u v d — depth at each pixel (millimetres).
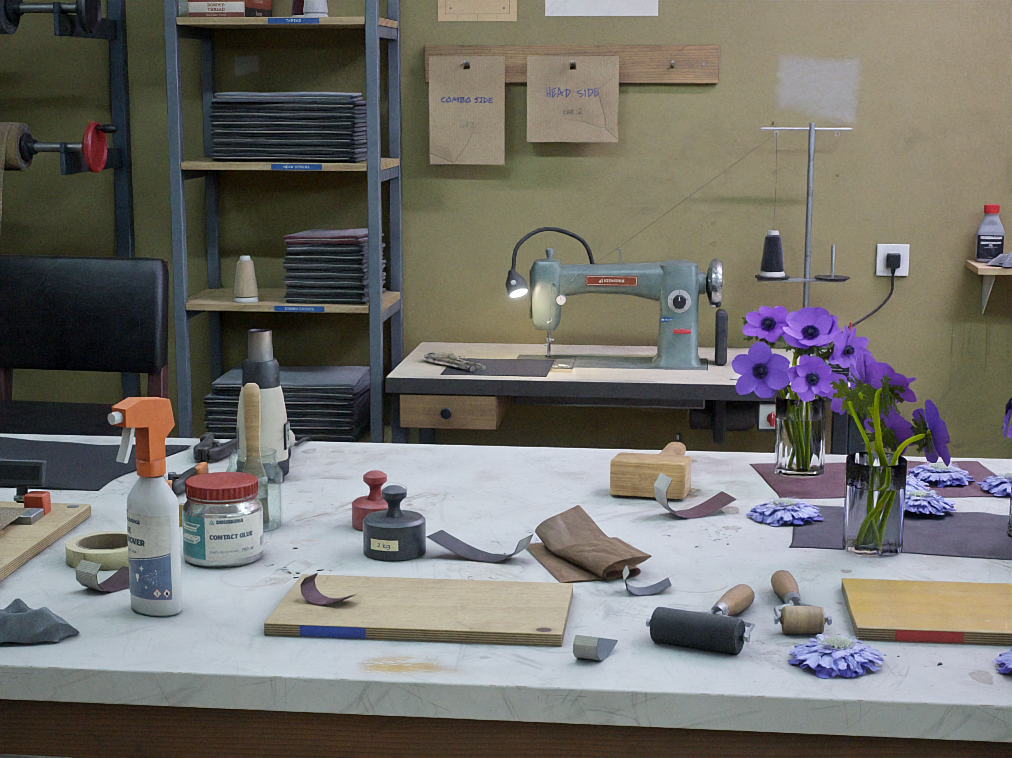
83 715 1833
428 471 2651
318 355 4559
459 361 4082
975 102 4253
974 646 1831
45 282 3613
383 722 1796
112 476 2602
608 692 1699
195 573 2097
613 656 1797
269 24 4072
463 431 4553
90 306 3598
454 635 1838
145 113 4491
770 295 4397
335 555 2179
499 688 1711
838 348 2556
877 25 4245
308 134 4134
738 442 4476
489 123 4328
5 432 3327
